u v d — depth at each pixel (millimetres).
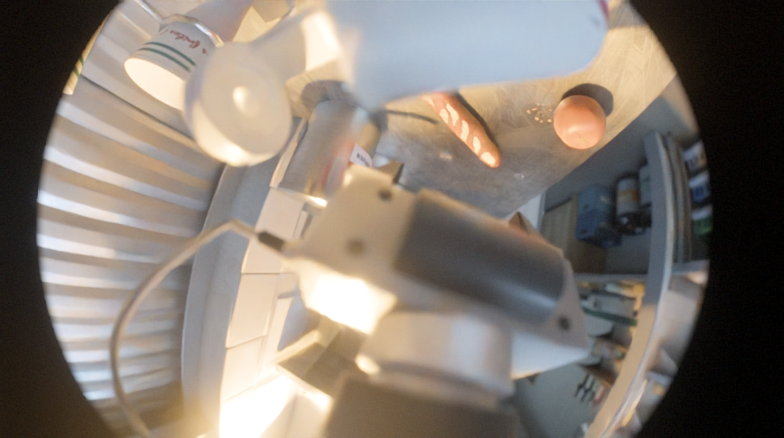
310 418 767
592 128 133
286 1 147
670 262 418
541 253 55
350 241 63
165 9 122
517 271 53
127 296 245
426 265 56
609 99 121
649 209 714
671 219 445
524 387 1982
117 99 153
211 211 396
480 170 414
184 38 73
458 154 388
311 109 392
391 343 51
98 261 184
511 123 246
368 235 68
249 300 438
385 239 68
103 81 111
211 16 83
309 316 749
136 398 224
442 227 56
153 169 261
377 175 105
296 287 621
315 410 766
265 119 76
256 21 179
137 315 268
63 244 107
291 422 783
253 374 486
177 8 129
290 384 718
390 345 51
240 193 449
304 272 65
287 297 586
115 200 205
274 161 436
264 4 150
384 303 60
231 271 414
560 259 55
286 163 446
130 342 244
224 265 423
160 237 311
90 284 165
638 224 852
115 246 214
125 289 243
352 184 85
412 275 58
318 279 64
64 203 106
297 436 758
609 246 1328
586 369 1001
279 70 73
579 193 1609
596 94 128
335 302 73
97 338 163
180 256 63
